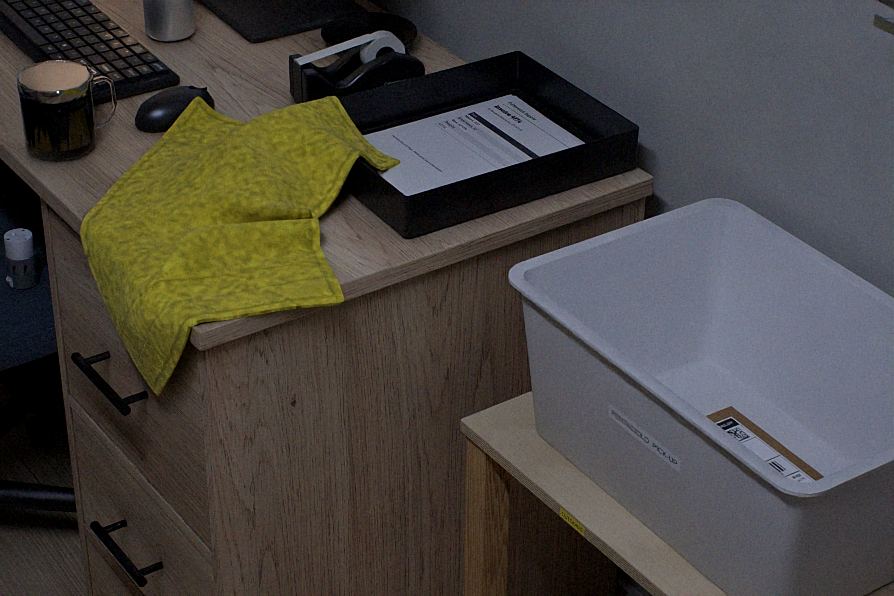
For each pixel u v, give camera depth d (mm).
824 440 2050
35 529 2799
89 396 2296
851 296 1969
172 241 2051
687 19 2128
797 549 1725
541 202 2144
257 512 2088
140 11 2585
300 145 2144
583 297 2042
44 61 2226
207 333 1914
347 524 2181
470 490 2134
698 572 1877
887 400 1957
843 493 1712
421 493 2231
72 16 2527
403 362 2115
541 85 2338
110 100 2344
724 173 2155
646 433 1859
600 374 1895
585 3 2279
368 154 2202
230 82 2399
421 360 2130
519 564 2401
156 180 2159
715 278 2140
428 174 2186
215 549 2087
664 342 2140
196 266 1983
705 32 2109
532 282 1991
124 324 2027
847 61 1936
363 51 2342
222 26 2546
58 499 2686
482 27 2482
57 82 2180
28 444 2977
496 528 2149
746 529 1767
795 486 1671
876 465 1699
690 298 2137
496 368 2209
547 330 1956
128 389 2172
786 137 2048
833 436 2037
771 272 2065
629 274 2068
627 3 2211
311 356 2029
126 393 2181
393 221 2079
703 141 2169
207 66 2438
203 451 2032
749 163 2113
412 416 2163
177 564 2211
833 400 2026
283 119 2170
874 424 1981
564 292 2023
